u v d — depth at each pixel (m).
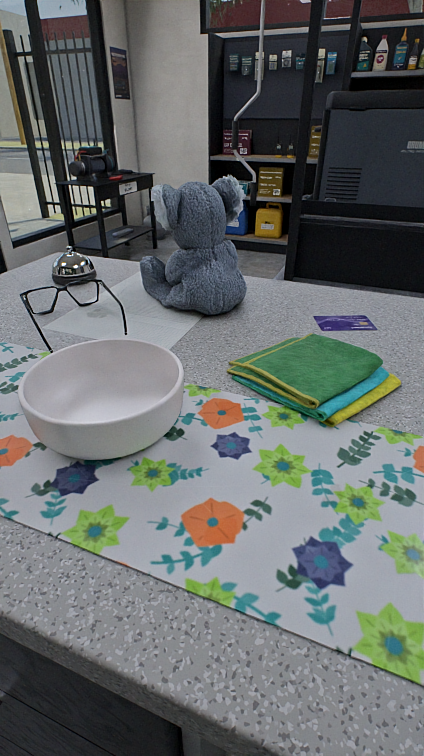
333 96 1.650
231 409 0.439
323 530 0.310
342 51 3.530
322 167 1.789
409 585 0.274
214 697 0.222
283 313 0.660
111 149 4.327
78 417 0.412
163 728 0.297
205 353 0.547
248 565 0.286
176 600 0.267
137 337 0.587
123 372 0.470
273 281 0.789
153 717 0.293
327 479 0.354
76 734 0.414
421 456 0.378
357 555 0.292
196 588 0.272
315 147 3.883
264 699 0.221
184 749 0.362
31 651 0.325
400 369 0.513
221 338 0.585
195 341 0.577
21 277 0.809
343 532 0.309
